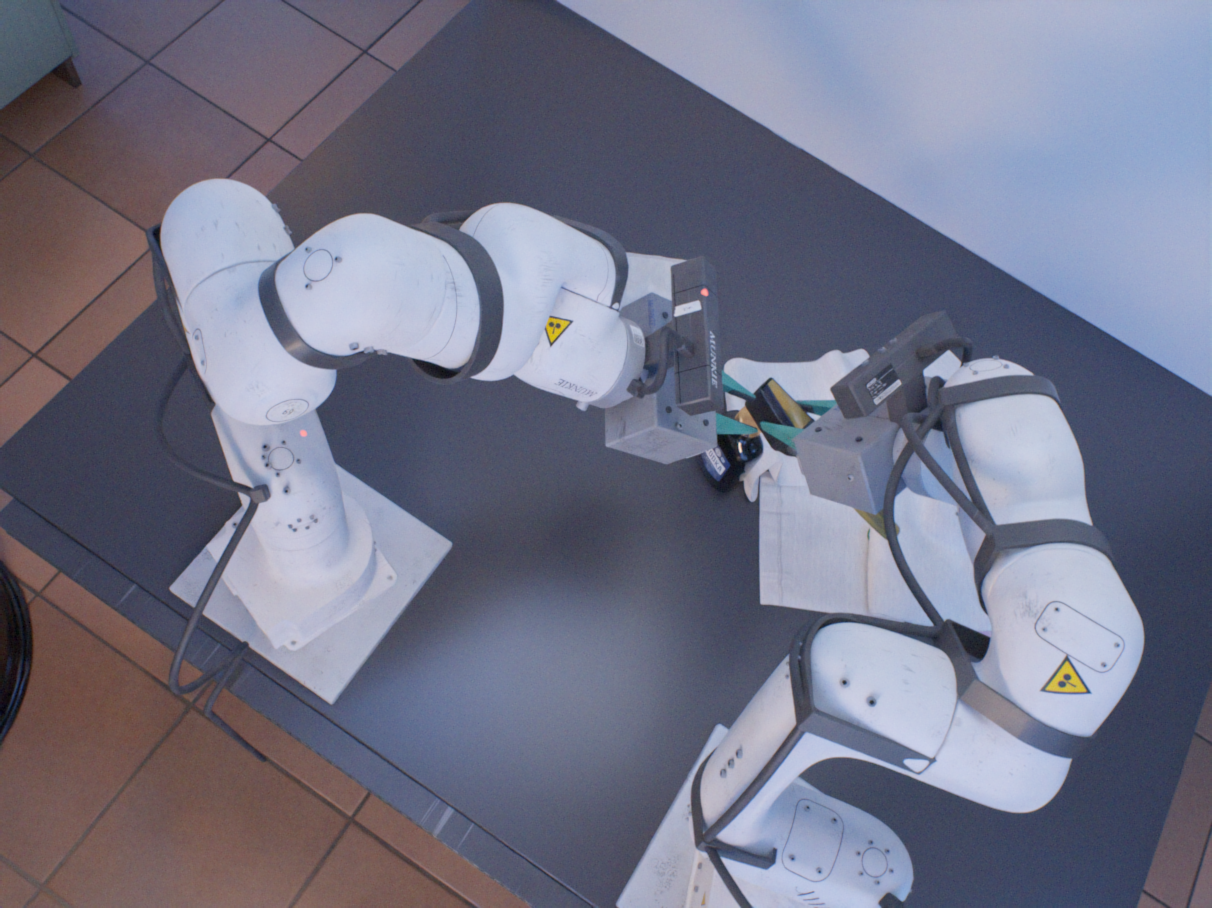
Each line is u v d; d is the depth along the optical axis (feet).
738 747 2.235
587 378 2.597
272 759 5.463
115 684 5.488
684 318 2.601
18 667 5.392
